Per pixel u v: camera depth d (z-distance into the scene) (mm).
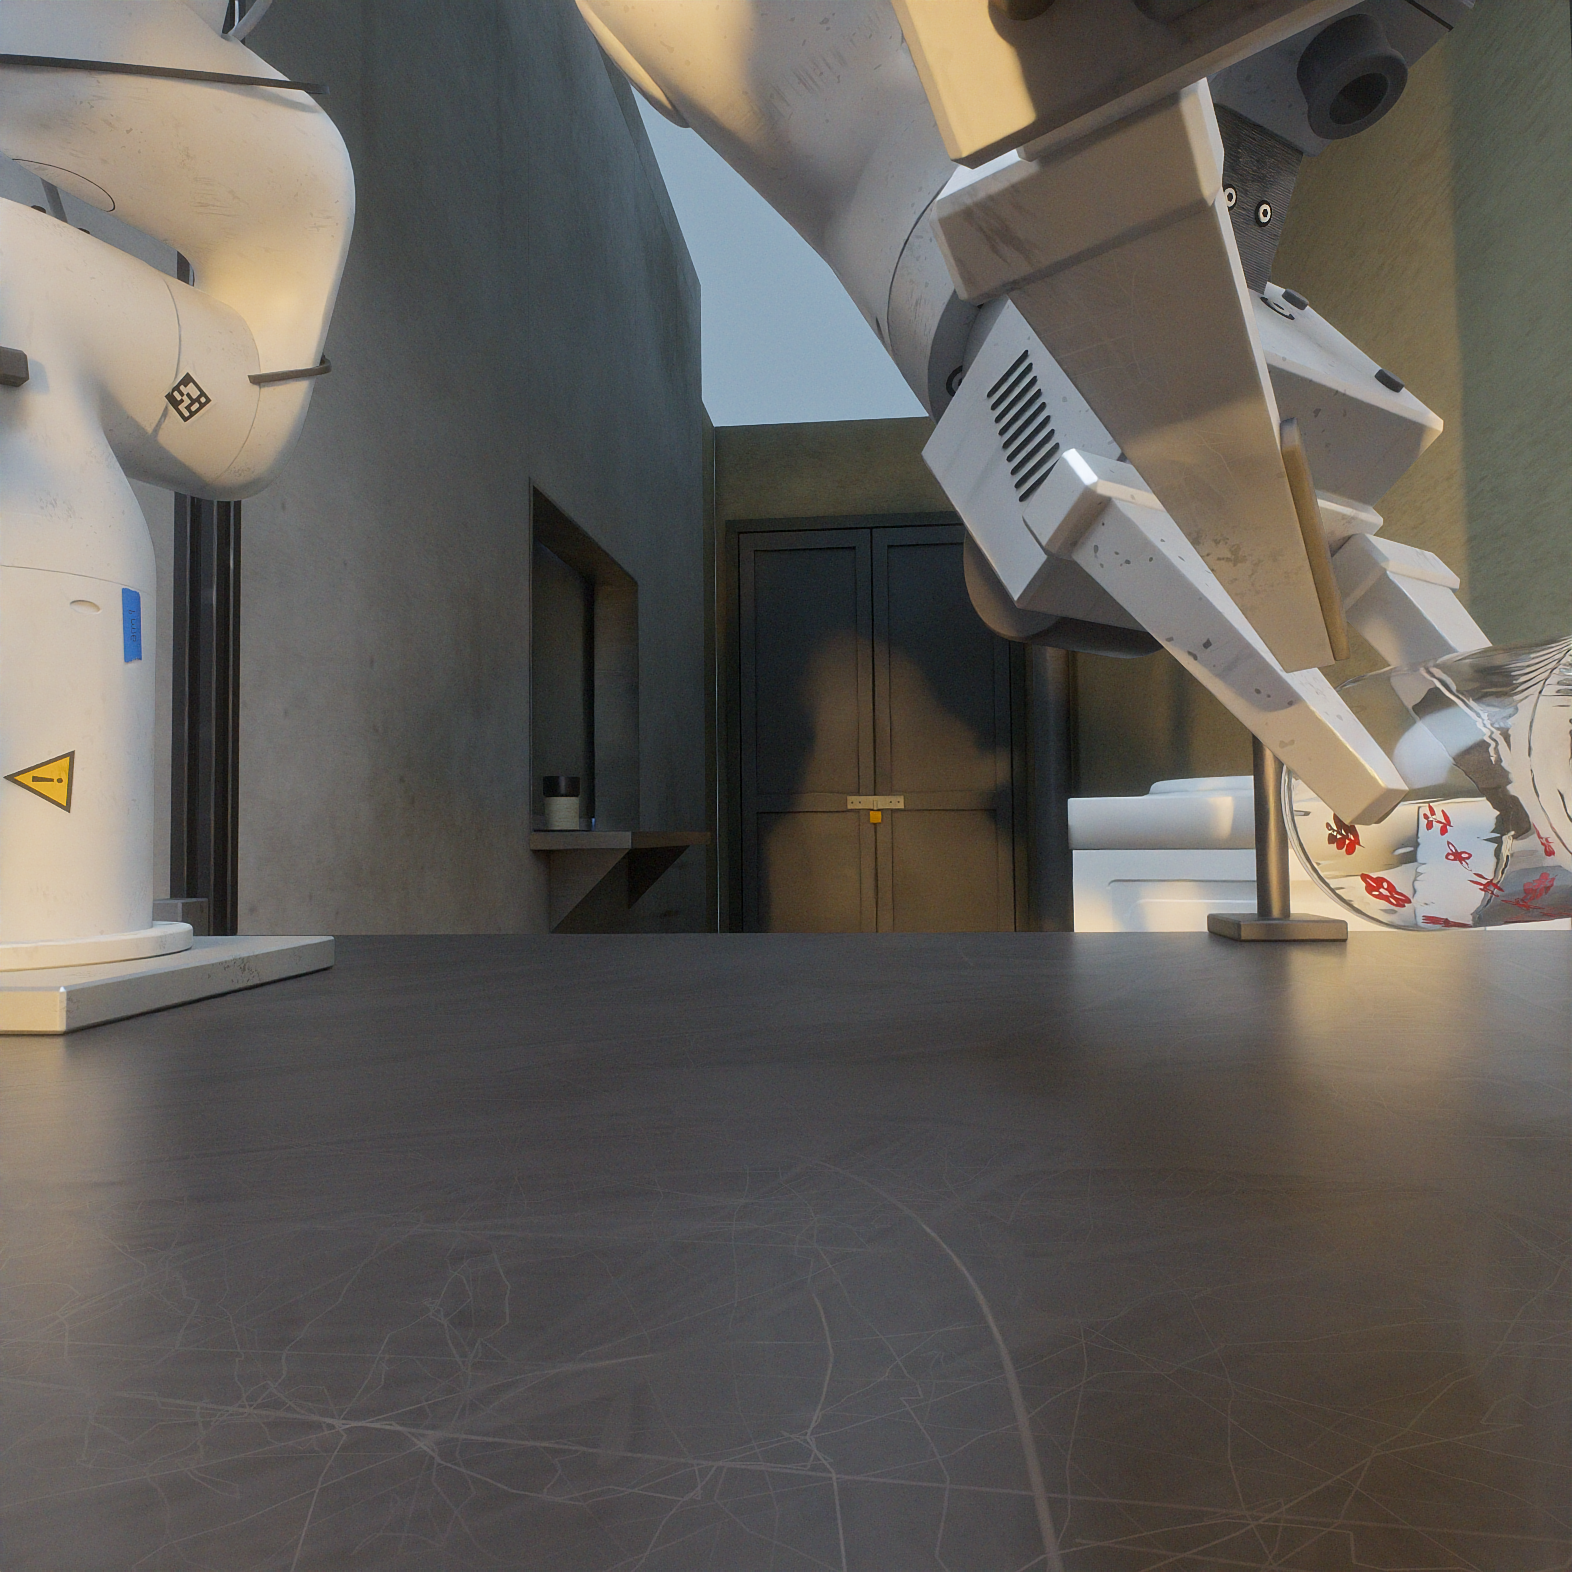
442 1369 130
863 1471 109
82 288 439
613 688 3004
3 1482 108
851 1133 231
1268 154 223
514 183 2068
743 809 4287
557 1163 212
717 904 4302
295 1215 185
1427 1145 217
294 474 1286
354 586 1426
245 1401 124
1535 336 940
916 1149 219
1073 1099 258
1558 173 905
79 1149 226
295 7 1305
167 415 483
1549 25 914
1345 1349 133
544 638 2637
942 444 247
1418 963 507
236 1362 133
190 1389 126
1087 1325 140
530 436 2138
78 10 418
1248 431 126
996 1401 122
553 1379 128
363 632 1449
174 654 714
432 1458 112
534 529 2449
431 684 1660
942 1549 97
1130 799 831
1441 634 211
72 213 941
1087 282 120
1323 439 211
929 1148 219
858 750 4254
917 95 272
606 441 2715
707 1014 386
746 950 598
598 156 2681
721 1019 376
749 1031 352
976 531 235
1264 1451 111
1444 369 1095
